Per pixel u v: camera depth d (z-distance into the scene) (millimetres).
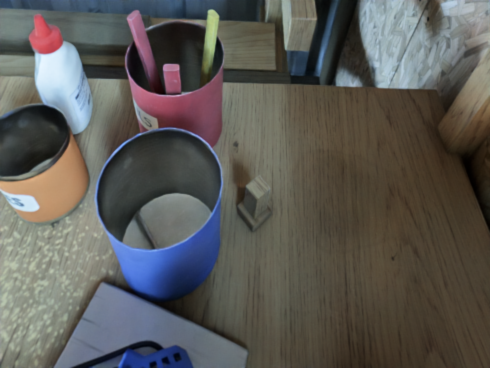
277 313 425
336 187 518
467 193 527
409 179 533
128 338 394
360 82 1080
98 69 901
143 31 465
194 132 484
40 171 400
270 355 405
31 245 451
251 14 1389
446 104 648
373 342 419
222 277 442
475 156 566
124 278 435
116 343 392
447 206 513
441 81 666
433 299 447
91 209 478
